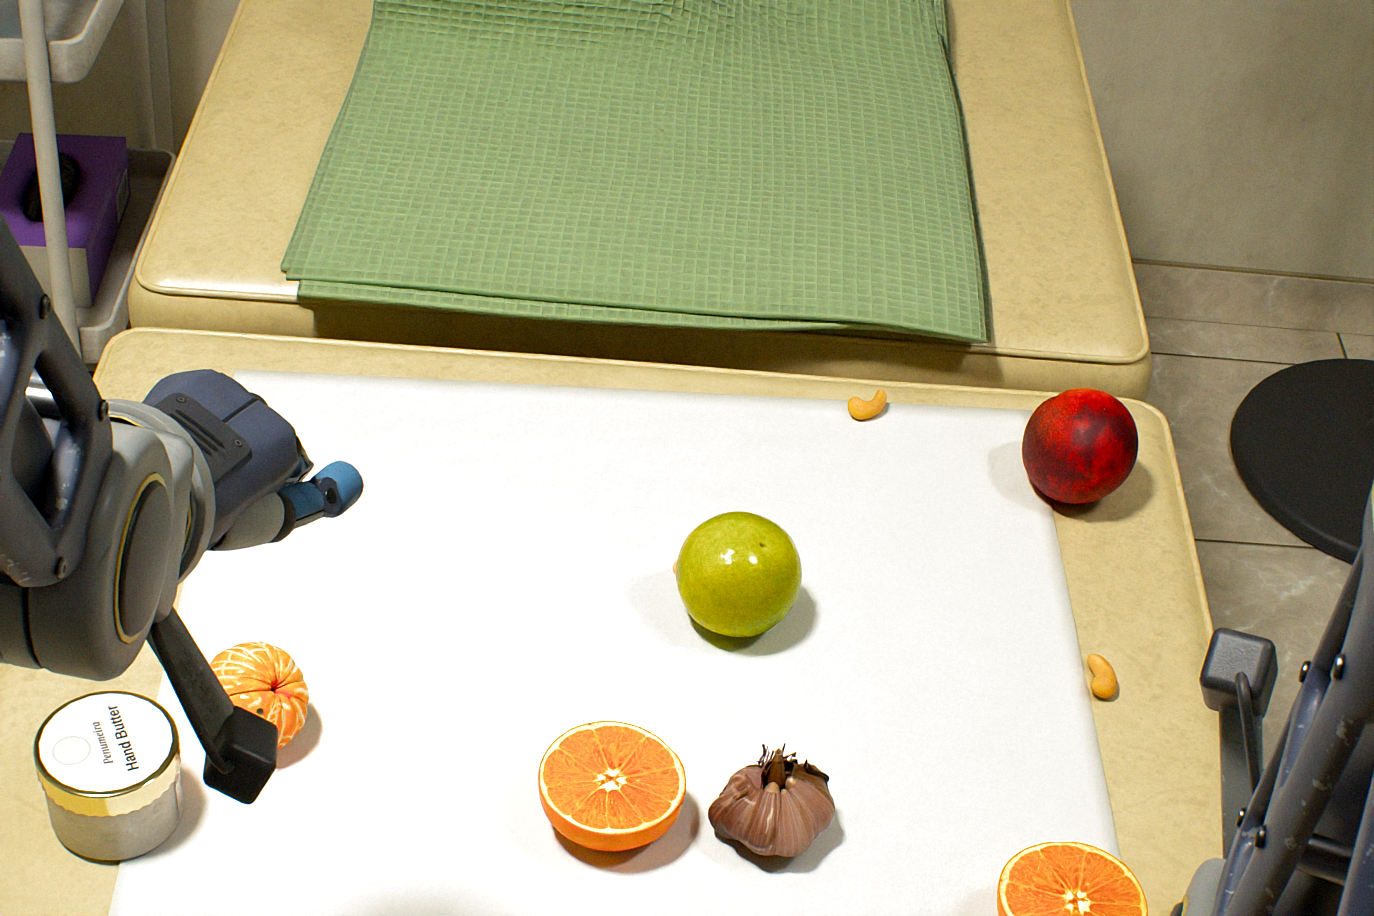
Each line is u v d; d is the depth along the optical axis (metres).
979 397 1.377
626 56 1.607
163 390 0.747
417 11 1.599
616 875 1.059
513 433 1.311
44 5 2.079
